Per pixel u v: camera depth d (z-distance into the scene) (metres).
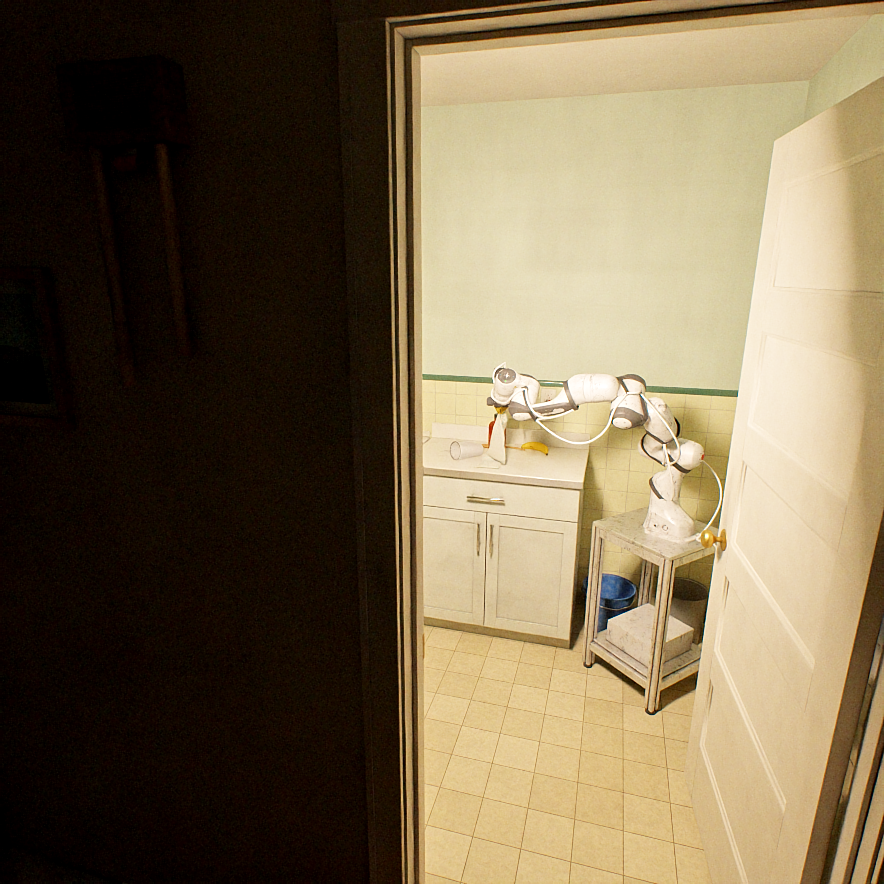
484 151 2.733
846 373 1.131
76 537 1.298
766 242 1.563
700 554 2.308
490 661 2.726
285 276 1.004
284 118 0.934
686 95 2.466
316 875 1.376
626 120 2.548
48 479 1.275
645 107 2.517
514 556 2.701
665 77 2.322
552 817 1.946
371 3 0.841
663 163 2.553
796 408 1.349
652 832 1.896
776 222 1.500
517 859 1.806
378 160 0.895
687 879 1.750
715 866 1.708
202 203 1.010
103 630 1.352
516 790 2.047
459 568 2.794
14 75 1.042
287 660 1.227
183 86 0.958
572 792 2.041
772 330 1.489
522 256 2.810
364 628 1.126
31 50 1.020
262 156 0.960
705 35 1.912
